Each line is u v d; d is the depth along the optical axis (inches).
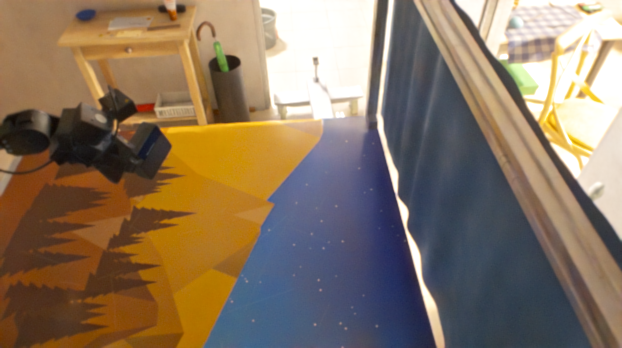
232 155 59.01
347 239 49.14
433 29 31.02
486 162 29.31
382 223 50.56
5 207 53.56
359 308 43.38
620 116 47.34
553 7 97.44
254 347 40.92
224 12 99.63
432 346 40.58
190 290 45.18
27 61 105.02
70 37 88.58
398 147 53.91
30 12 96.33
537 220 19.12
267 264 47.13
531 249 23.65
